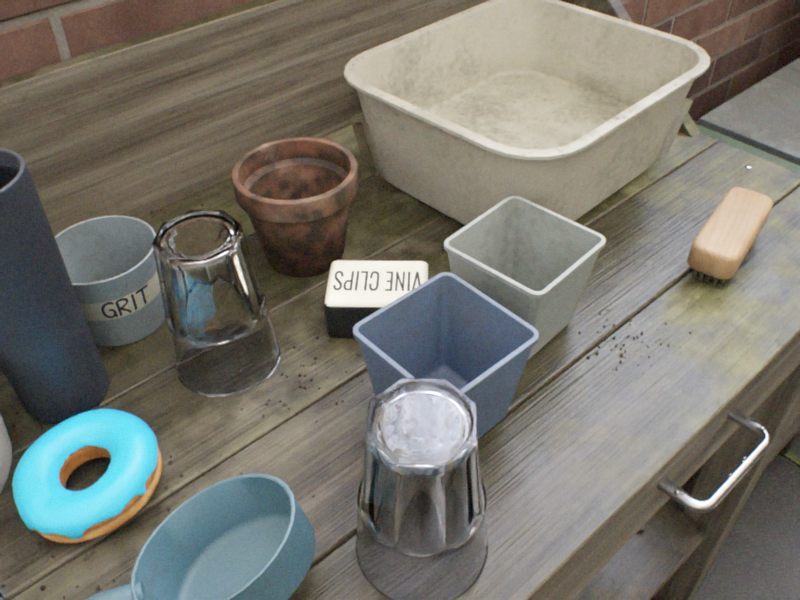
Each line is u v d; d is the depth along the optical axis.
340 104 0.862
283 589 0.413
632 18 1.302
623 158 0.718
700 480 1.058
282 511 0.461
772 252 0.690
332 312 0.594
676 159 0.816
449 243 0.570
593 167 0.674
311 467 0.520
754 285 0.655
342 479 0.512
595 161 0.669
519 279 0.647
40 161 0.657
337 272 0.617
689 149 0.831
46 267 0.478
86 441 0.506
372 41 0.847
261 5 0.729
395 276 0.612
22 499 0.468
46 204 0.681
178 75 0.705
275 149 0.676
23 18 0.648
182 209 0.763
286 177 0.691
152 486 0.493
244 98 0.769
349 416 0.554
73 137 0.666
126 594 0.414
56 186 0.678
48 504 0.465
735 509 1.031
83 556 0.472
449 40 0.826
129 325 0.603
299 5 0.757
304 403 0.565
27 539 0.482
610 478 0.508
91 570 0.465
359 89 0.699
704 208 0.745
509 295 0.545
